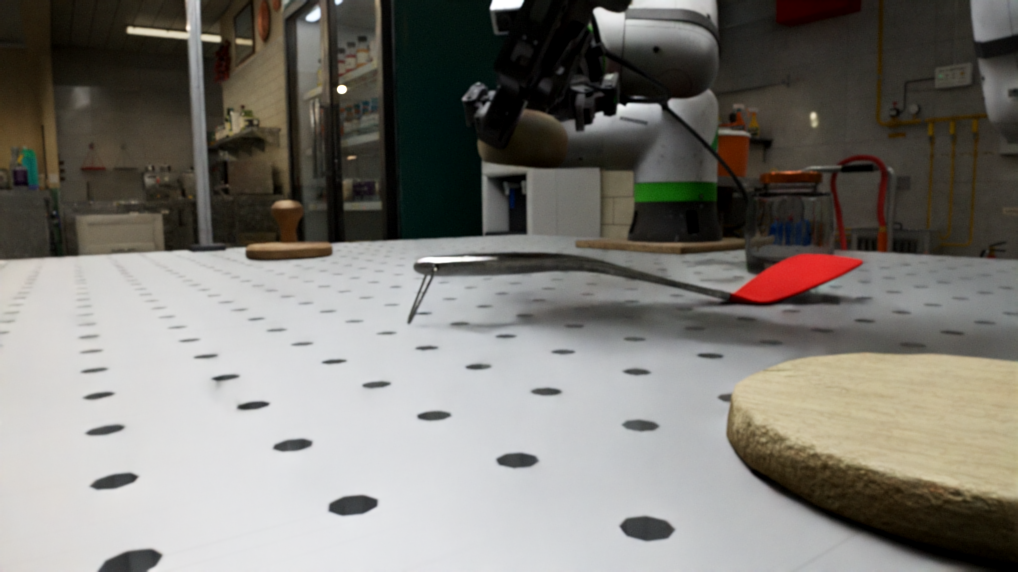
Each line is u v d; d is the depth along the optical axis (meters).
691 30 0.723
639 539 0.155
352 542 0.144
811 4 4.516
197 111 1.167
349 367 0.304
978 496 0.126
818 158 4.795
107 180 8.369
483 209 2.474
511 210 2.506
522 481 0.175
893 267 0.727
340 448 0.201
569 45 0.442
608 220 2.421
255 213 5.457
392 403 0.247
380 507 0.161
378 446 0.203
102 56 8.187
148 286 0.644
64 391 0.265
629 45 0.729
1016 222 3.792
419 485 0.174
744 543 0.140
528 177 2.231
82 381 0.281
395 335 0.379
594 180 2.389
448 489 0.171
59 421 0.227
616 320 0.418
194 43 1.152
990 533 0.125
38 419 0.229
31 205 3.042
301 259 0.961
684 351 0.327
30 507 0.159
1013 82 0.661
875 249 4.197
